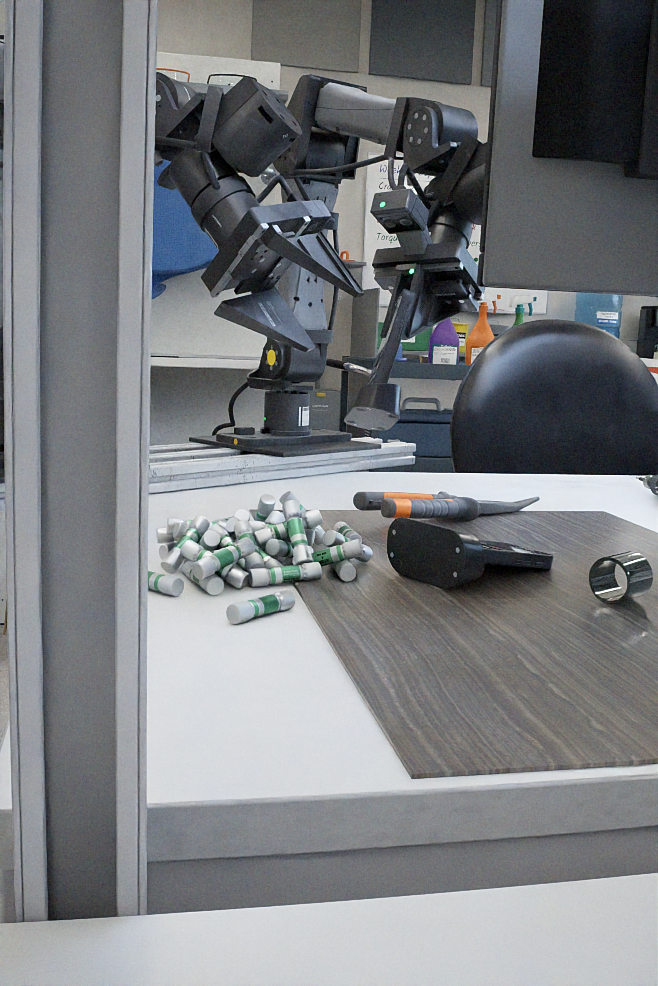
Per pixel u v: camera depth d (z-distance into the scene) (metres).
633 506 1.107
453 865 0.407
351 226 5.354
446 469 3.264
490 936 0.294
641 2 0.658
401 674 0.518
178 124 0.861
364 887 0.401
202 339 3.094
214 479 1.114
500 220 0.710
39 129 0.258
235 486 1.130
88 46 0.285
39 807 0.288
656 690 0.507
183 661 0.531
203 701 0.475
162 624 0.595
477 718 0.461
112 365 0.303
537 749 0.428
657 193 0.716
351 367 3.189
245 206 0.867
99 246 0.296
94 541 0.311
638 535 0.925
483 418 1.656
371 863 0.399
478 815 0.398
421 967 0.278
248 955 0.280
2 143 0.928
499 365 1.666
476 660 0.545
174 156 0.918
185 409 3.121
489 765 0.410
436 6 5.211
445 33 5.245
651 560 0.818
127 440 0.275
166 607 0.632
